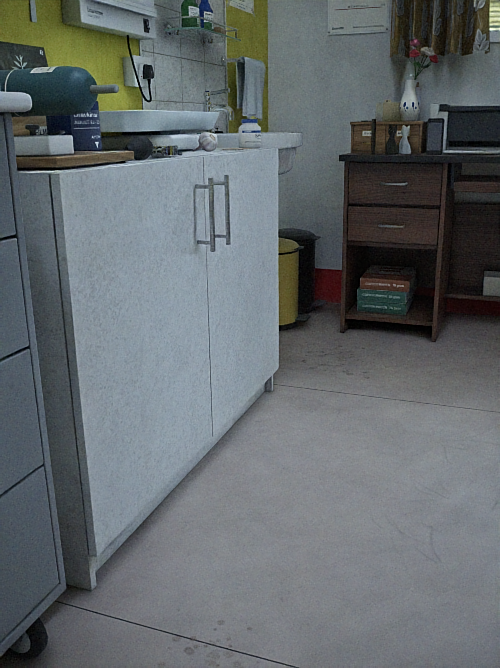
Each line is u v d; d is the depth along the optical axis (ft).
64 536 4.197
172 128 5.803
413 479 5.553
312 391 7.420
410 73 9.653
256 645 3.789
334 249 10.818
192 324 5.159
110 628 3.930
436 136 8.406
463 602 4.103
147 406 4.598
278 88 10.387
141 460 4.588
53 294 3.679
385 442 6.208
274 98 10.454
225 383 5.920
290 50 10.155
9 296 3.028
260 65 9.204
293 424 6.611
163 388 4.800
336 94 10.106
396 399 7.170
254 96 9.119
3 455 3.088
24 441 3.223
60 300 3.675
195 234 5.057
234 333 6.012
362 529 4.877
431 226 8.618
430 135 8.459
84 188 3.671
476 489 5.382
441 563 4.478
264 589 4.255
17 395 3.144
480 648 3.731
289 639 3.831
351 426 6.548
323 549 4.653
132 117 5.289
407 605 4.089
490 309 10.220
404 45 9.303
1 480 3.090
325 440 6.266
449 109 8.707
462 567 4.432
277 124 10.556
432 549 4.629
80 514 4.091
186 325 5.060
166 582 4.332
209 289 5.400
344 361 8.341
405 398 7.195
